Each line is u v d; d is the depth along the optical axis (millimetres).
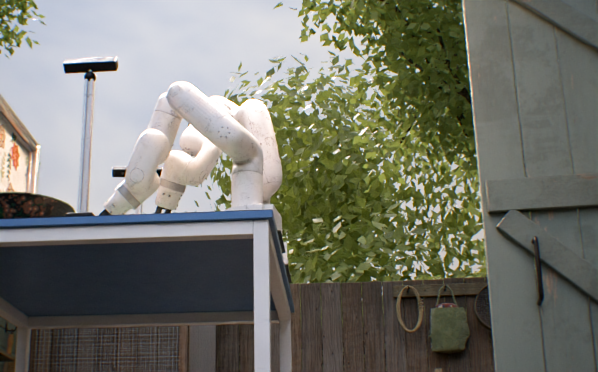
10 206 2231
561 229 2575
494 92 2732
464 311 6522
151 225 2113
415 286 6680
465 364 6498
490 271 2567
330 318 6679
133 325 2937
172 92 2511
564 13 2757
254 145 2472
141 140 2566
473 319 6595
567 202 2574
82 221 2118
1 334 5087
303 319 6692
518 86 2727
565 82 2710
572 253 2528
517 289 2540
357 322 6654
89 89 2259
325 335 6642
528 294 2531
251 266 2450
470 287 6646
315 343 6629
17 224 2127
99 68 2279
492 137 2689
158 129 2612
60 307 2849
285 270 2526
